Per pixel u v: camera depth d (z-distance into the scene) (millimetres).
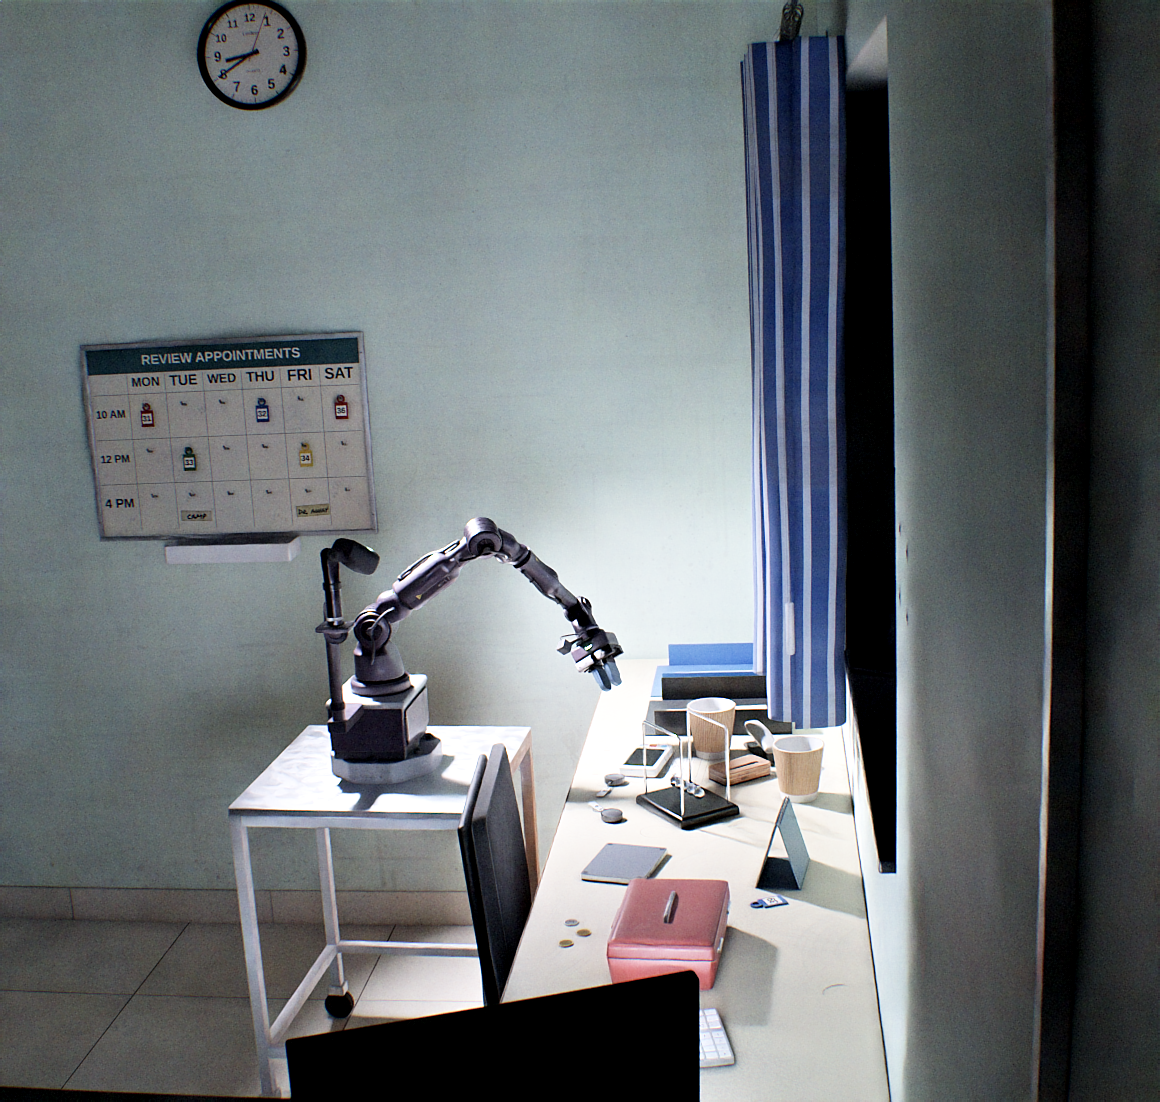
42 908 4632
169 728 4477
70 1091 1642
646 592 4262
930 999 1581
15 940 4504
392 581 4321
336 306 4174
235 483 4289
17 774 4556
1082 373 729
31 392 4303
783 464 2919
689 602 4257
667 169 4020
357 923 4542
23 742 4532
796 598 2924
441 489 4254
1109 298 681
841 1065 2242
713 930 2505
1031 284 884
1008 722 1020
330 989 3985
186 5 4040
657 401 4150
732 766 3372
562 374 4158
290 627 4377
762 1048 2301
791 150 2797
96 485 4321
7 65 4115
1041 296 853
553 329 4134
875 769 2363
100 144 4139
